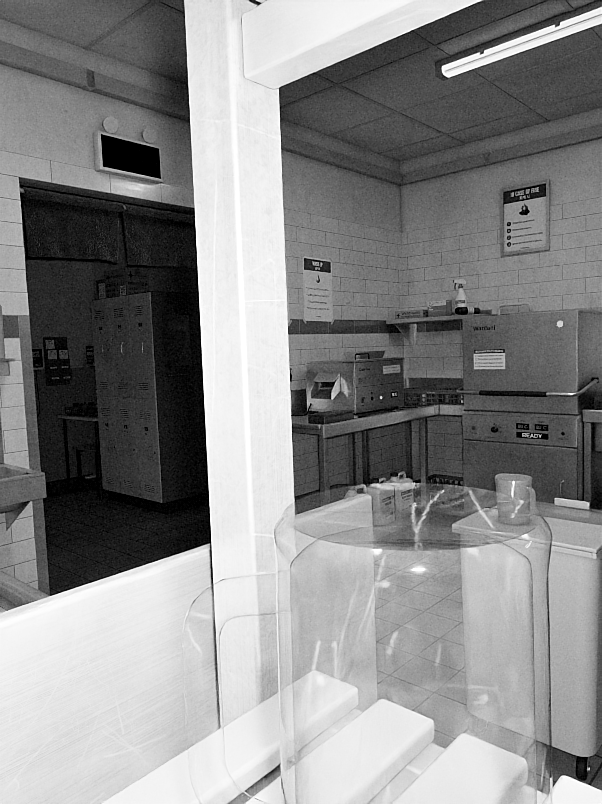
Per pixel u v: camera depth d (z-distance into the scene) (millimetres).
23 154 2725
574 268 4107
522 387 3644
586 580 1748
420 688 2369
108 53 2976
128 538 4439
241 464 350
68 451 6046
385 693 2344
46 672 329
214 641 415
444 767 280
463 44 3018
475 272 4573
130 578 367
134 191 3143
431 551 3922
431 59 3165
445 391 4098
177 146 3330
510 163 4330
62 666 335
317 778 275
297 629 380
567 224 4112
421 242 4850
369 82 3414
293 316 4048
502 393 3648
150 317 4890
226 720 380
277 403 361
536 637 1858
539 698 1872
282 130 3920
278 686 369
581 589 1755
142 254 3280
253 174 342
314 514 490
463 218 4599
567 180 4088
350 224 4466
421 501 4082
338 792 266
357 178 4510
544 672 1853
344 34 289
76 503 5552
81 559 4018
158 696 383
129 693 367
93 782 351
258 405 350
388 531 3743
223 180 339
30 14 2613
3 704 313
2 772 313
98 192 3021
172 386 5059
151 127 3126
